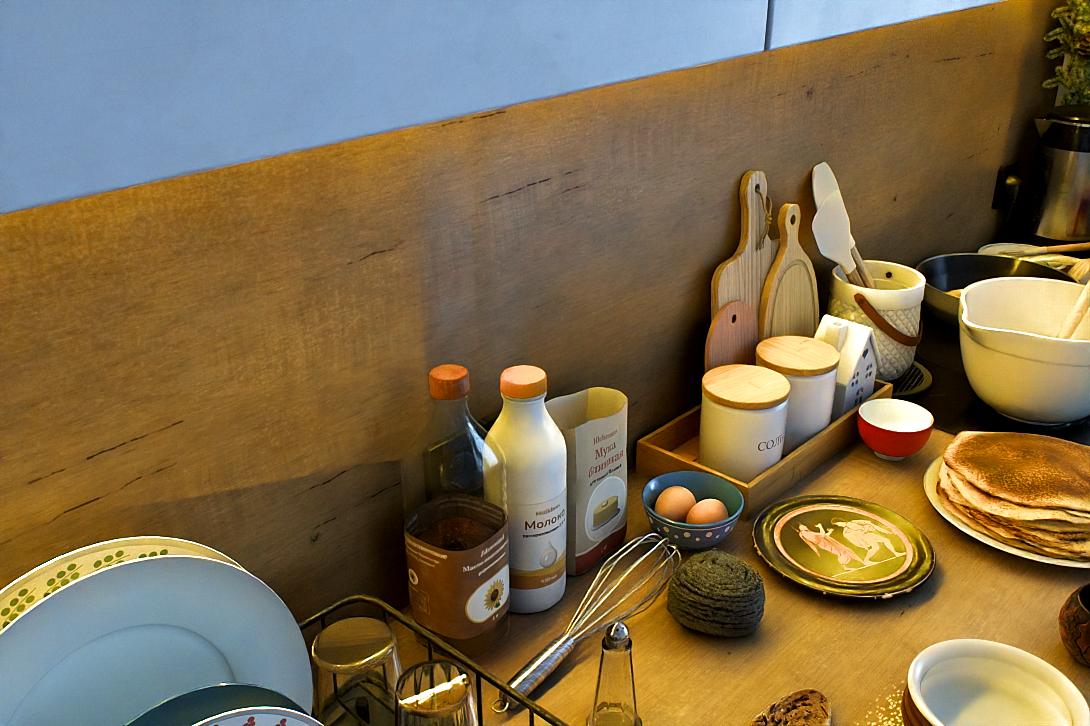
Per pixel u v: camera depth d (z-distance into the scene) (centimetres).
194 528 80.8
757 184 126.4
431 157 87.7
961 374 149.9
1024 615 101.5
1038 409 131.2
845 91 138.7
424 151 87.0
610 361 116.3
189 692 60.9
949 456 119.7
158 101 37.9
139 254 70.7
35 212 64.8
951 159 173.2
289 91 41.8
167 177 39.1
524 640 98.5
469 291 96.0
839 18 72.9
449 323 95.3
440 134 87.7
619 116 104.8
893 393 143.0
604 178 105.9
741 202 126.0
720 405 116.4
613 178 107.0
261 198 76.6
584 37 53.9
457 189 91.1
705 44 62.0
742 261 127.0
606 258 110.2
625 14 55.8
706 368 125.1
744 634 97.4
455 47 47.6
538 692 92.2
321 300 83.5
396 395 92.9
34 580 61.5
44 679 61.3
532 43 51.2
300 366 83.9
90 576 60.7
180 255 73.0
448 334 95.6
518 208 97.6
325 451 88.6
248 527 84.7
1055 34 188.8
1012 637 98.6
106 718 64.6
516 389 93.1
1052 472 113.3
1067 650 96.9
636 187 110.4
